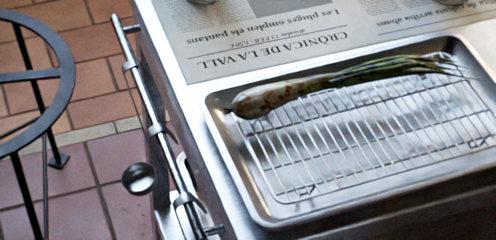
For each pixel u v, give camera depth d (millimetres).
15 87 2540
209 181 1179
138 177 1697
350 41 1353
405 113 1252
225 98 1248
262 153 1197
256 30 1367
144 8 1398
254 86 1257
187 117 1241
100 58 2633
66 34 2698
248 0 1415
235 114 1191
